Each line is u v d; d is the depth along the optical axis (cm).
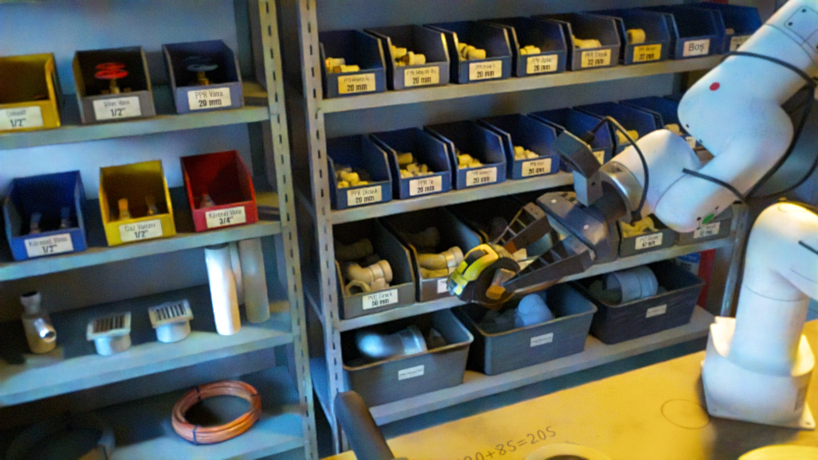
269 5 155.9
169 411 214.9
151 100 155.4
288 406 215.8
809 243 80.3
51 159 187.5
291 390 223.2
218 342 185.0
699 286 244.8
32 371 174.8
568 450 82.2
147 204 186.6
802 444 89.7
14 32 173.8
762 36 78.1
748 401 93.1
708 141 80.0
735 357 94.4
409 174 196.3
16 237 155.5
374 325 225.0
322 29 201.3
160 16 184.6
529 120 213.6
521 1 221.0
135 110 155.0
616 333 240.2
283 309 200.1
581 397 99.5
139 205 186.0
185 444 201.1
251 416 204.9
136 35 184.1
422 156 205.9
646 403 97.9
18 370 175.3
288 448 202.2
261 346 186.8
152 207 172.0
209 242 171.0
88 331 178.1
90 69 169.9
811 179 261.2
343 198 180.9
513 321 243.8
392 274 213.7
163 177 170.7
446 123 210.6
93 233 172.0
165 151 197.6
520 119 218.7
